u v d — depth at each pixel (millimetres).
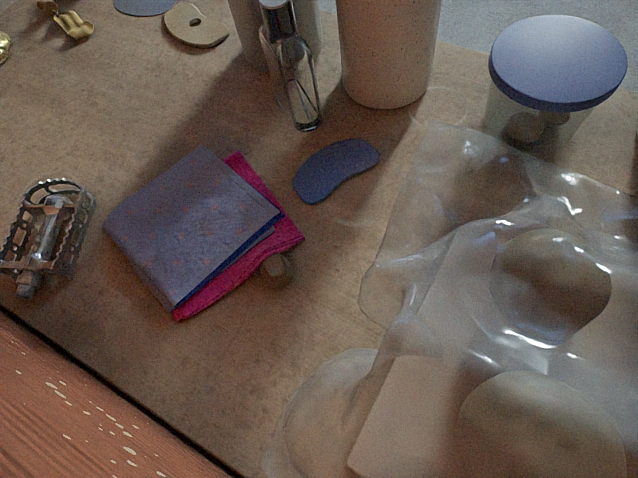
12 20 651
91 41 604
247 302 399
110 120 529
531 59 382
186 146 494
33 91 571
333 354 368
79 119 536
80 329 407
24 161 515
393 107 477
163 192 448
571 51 381
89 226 460
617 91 455
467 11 1627
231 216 424
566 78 368
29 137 533
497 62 385
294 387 359
